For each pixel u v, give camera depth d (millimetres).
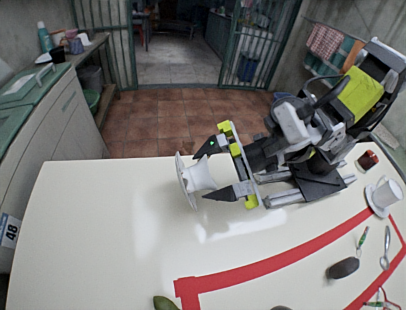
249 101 2052
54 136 434
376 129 806
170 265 256
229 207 358
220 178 407
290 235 326
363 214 380
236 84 2330
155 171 389
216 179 404
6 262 155
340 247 307
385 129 861
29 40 591
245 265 274
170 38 3745
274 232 328
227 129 289
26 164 291
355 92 197
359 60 190
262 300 227
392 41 705
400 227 348
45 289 156
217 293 232
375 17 764
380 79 164
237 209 357
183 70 2390
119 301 191
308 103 133
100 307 173
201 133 1508
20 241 191
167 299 195
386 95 197
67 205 281
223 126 293
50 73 449
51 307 140
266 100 2164
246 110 1894
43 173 310
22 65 582
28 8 494
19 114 288
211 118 1680
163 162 411
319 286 243
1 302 231
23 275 153
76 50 713
